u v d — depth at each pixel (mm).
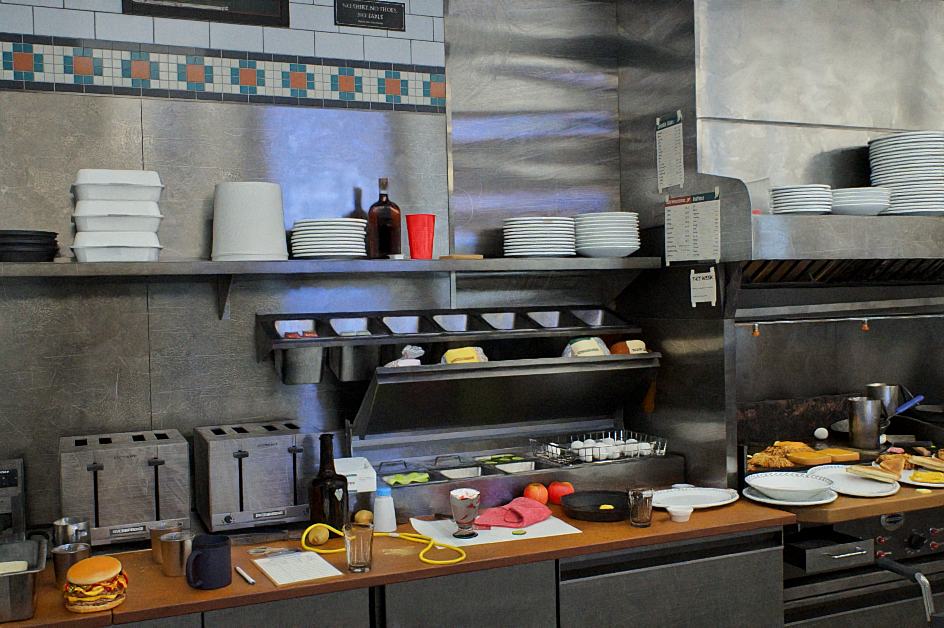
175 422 2713
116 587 1865
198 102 2729
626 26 3221
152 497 2333
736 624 2466
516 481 2698
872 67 3154
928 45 3260
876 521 2894
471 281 3072
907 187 2944
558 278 3197
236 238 2533
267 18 2785
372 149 2936
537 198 3163
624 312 3234
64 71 2589
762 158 2983
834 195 2887
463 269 2724
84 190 2365
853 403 3253
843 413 3591
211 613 1940
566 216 3207
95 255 2380
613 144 3277
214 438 2431
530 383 2861
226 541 1992
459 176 3051
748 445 3368
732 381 2748
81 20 2604
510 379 2805
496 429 3055
